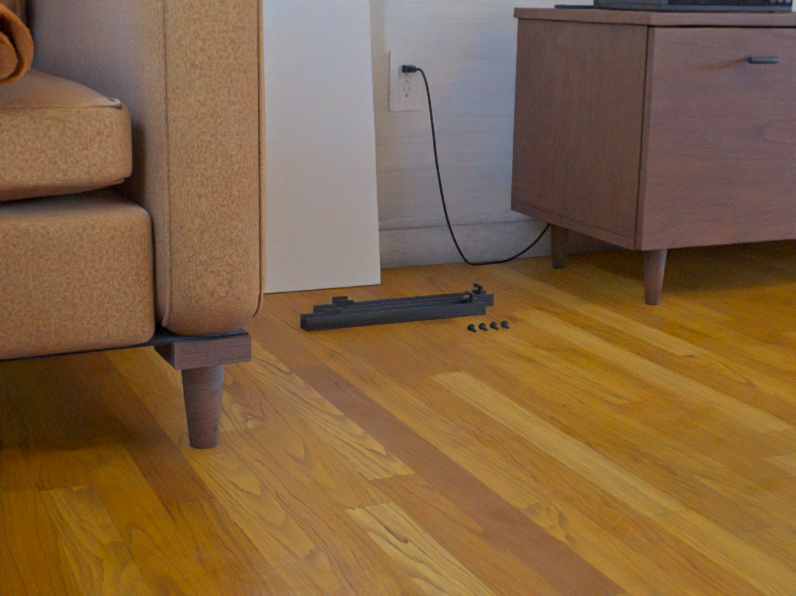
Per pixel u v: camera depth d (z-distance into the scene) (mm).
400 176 2467
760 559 1229
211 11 1327
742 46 2106
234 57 1349
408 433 1562
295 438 1538
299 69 2243
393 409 1651
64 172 1304
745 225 2192
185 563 1200
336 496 1365
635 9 2315
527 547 1247
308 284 2286
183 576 1174
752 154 2164
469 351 1922
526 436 1559
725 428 1599
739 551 1246
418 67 2425
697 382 1787
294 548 1236
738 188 2168
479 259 2563
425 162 2482
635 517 1323
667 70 2057
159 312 1416
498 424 1600
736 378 1809
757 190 2186
